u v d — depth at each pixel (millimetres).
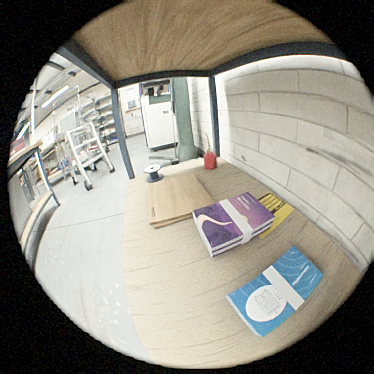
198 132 1395
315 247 228
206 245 321
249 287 175
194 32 184
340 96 127
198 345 69
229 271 253
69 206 819
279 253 263
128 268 257
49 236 403
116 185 1132
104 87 2856
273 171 576
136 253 308
